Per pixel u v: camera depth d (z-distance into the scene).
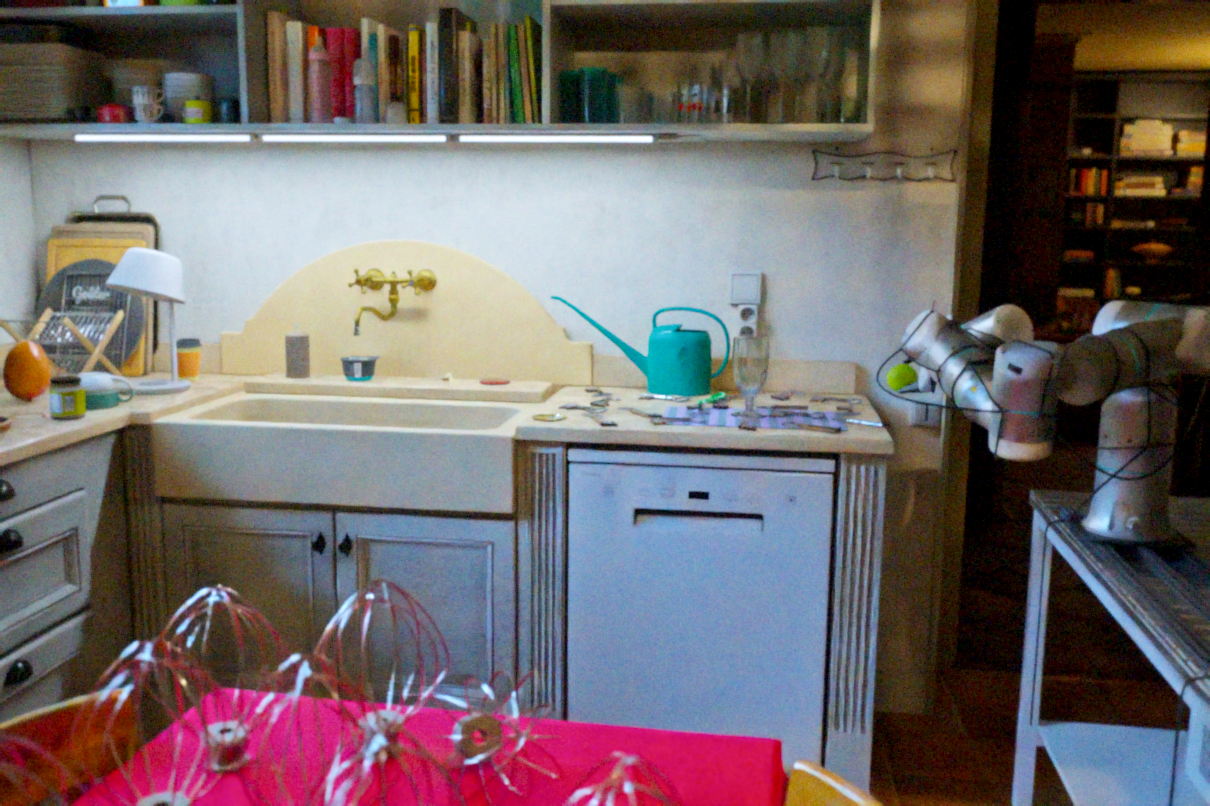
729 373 3.048
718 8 2.652
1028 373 1.748
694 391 2.955
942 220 2.927
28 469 2.311
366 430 2.560
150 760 1.260
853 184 2.945
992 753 2.907
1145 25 7.014
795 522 2.485
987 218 5.513
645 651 2.582
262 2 2.837
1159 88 9.188
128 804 1.086
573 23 2.881
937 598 3.073
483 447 2.525
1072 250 9.482
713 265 3.030
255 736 1.322
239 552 2.699
